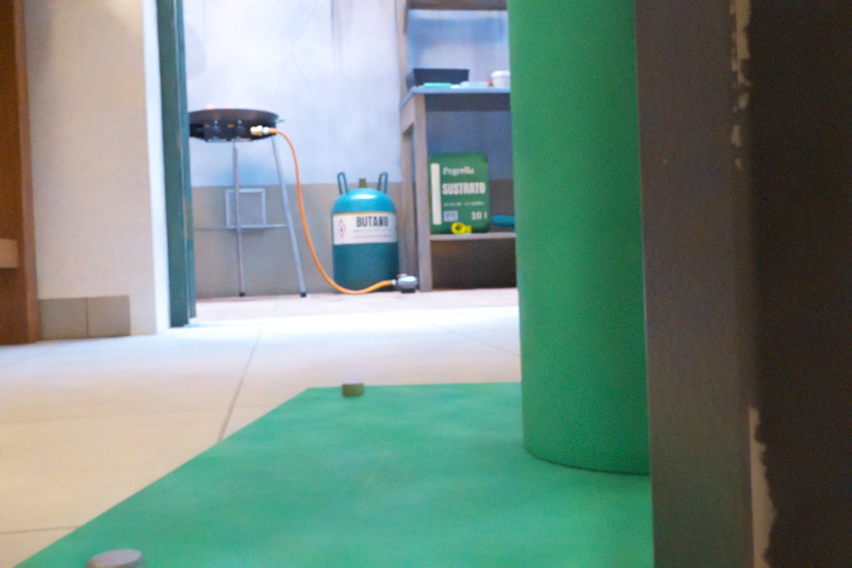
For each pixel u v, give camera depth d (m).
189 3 3.894
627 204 0.396
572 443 0.416
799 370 0.136
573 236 0.411
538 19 0.422
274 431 0.541
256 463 0.453
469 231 3.689
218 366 1.056
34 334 1.571
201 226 3.912
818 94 0.136
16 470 0.521
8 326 1.541
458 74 3.754
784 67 0.135
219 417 0.683
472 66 4.125
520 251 0.452
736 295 0.137
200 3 3.902
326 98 4.006
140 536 0.334
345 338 1.401
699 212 0.147
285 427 0.554
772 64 0.135
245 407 0.728
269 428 0.552
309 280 3.999
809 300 0.136
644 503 0.352
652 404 0.170
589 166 0.404
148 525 0.348
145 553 0.313
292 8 3.974
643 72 0.167
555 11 0.413
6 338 1.540
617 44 0.396
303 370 0.979
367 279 3.699
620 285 0.399
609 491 0.372
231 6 3.926
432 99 3.706
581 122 0.405
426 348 1.181
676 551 0.162
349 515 0.351
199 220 3.910
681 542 0.160
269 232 3.965
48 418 0.711
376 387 0.721
